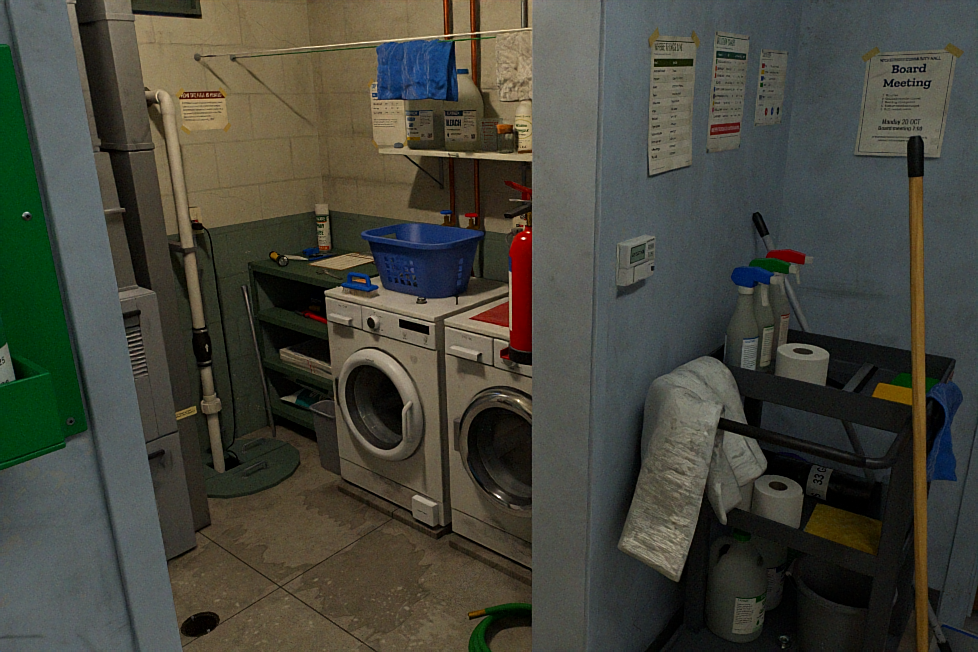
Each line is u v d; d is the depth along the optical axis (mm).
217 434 3235
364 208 3535
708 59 1675
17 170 628
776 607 2076
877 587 1627
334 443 3142
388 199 3411
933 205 2012
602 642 1799
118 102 2311
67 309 687
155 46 2935
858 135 2086
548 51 1379
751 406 2060
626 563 1827
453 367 2479
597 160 1372
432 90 2458
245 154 3333
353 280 2877
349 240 3668
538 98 1419
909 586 1903
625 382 1639
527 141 2629
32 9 612
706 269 1891
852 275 2191
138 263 2503
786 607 2076
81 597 748
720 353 1846
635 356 1656
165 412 2503
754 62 1893
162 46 2956
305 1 3434
